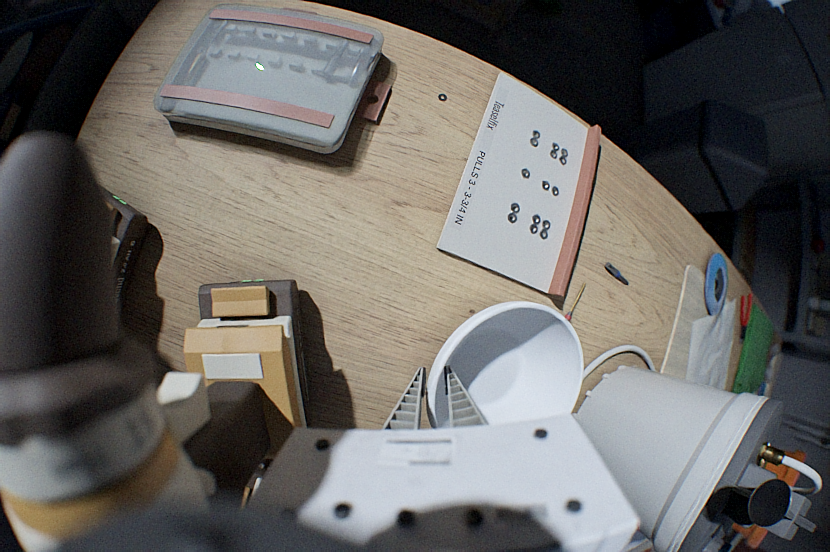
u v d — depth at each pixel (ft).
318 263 0.765
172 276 0.656
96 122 0.510
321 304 0.774
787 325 2.795
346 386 0.805
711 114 2.370
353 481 0.305
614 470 0.735
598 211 0.993
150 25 0.510
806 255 2.108
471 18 3.425
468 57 0.826
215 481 0.266
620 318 1.060
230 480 0.307
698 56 3.065
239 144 0.680
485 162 0.844
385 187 0.796
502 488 0.279
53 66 0.296
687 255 1.191
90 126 0.503
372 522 0.245
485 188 0.849
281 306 0.644
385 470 0.324
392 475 0.315
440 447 0.360
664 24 4.004
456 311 0.872
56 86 0.354
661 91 4.081
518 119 0.864
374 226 0.796
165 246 0.644
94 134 0.515
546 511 0.235
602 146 0.988
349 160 0.765
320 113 0.638
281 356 0.541
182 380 0.315
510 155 0.863
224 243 0.694
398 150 0.796
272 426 0.542
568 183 0.926
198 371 0.495
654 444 0.646
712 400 0.601
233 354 0.512
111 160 0.555
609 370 1.067
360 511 0.259
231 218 0.694
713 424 0.523
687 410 0.634
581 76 4.250
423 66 0.792
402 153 0.800
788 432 2.158
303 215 0.746
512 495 0.266
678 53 3.537
